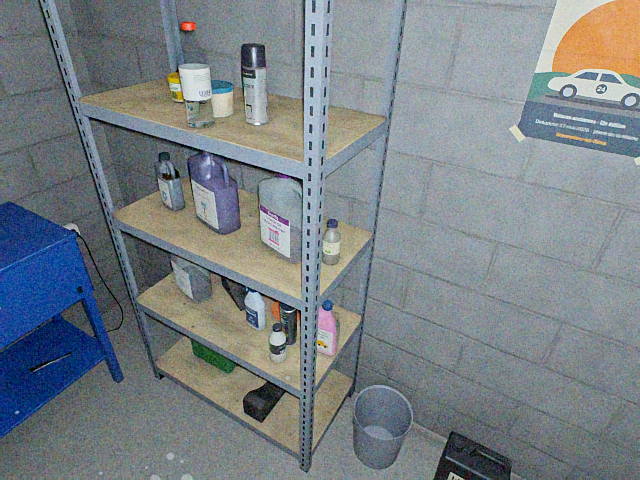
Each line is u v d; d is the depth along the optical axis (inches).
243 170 65.24
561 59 37.40
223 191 52.00
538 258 47.46
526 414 59.48
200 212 56.74
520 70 39.48
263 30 51.55
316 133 33.77
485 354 58.07
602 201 41.26
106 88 73.01
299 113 48.08
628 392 49.70
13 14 61.18
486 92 41.92
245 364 58.89
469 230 50.21
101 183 55.13
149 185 80.57
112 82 71.37
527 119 41.14
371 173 53.46
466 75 42.12
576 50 36.53
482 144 44.57
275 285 47.30
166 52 61.63
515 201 45.69
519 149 42.91
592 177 40.70
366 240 55.83
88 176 79.66
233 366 76.28
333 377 76.35
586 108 38.20
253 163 39.16
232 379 75.18
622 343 47.18
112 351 74.20
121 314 93.23
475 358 59.35
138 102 49.42
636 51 34.52
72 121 73.70
